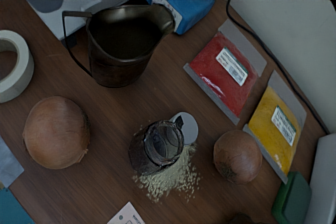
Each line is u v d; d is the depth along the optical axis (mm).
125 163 243
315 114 438
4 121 205
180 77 321
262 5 406
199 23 387
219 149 252
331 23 313
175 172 262
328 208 257
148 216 231
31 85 231
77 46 272
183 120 267
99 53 191
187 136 260
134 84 285
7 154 195
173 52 334
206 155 290
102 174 229
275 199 308
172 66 323
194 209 255
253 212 286
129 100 274
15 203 639
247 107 356
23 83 218
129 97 275
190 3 314
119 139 250
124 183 235
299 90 452
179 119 266
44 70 243
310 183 338
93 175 225
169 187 253
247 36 437
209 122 312
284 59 447
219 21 415
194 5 316
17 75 205
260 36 457
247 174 231
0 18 240
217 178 283
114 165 237
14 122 209
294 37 397
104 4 248
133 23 225
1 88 193
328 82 393
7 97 207
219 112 327
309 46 383
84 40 279
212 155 293
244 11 446
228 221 266
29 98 225
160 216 236
